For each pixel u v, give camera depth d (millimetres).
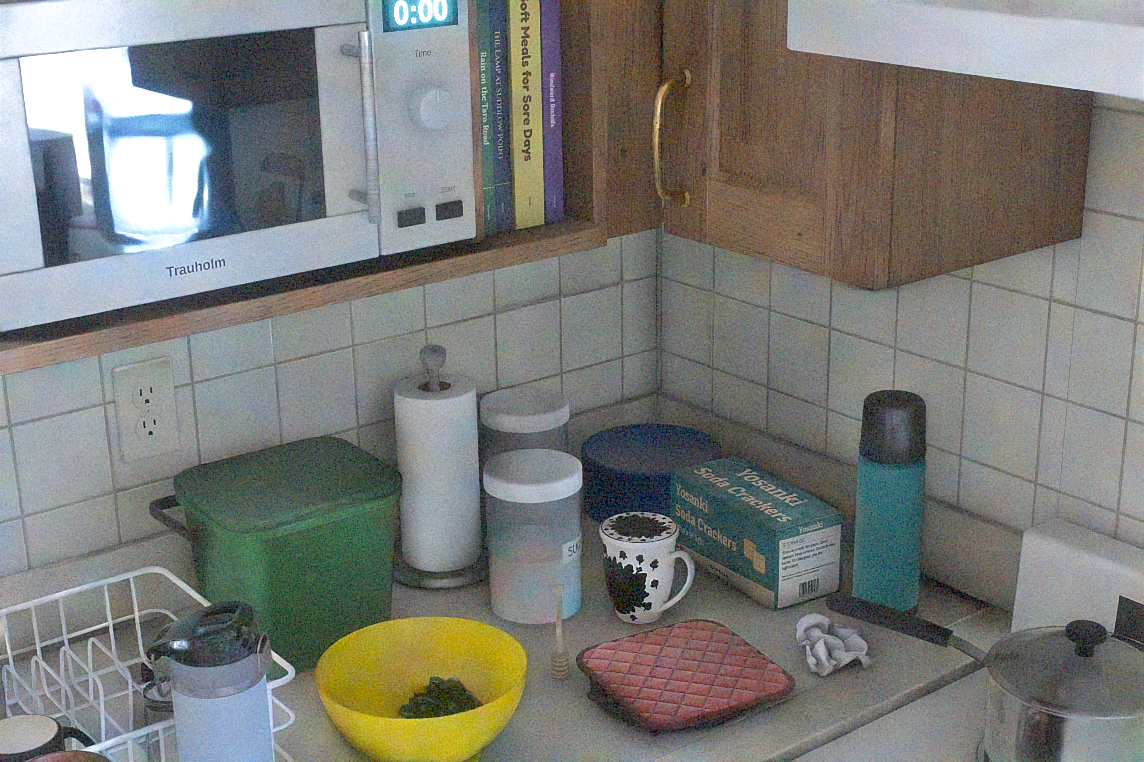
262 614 1782
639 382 2374
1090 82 1192
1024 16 1225
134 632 1933
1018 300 1848
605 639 1896
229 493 1802
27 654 1874
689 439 2257
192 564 1978
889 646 1868
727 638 1831
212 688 1385
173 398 1917
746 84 1662
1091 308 1773
